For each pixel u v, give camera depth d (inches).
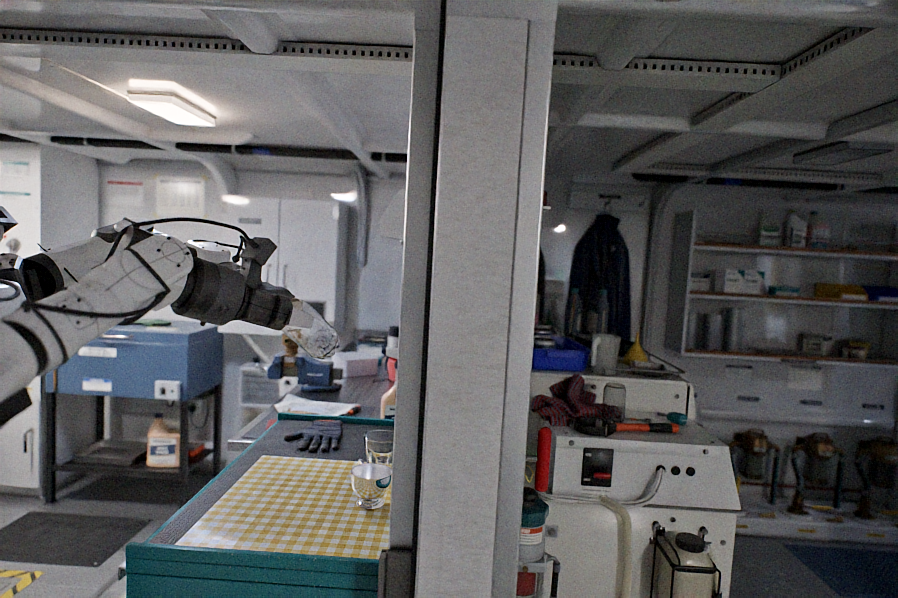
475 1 28.13
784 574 110.06
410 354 32.07
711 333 128.29
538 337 77.45
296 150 106.28
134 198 137.13
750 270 134.12
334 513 41.80
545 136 28.60
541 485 35.77
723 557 60.98
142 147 107.68
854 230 132.71
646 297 132.73
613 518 61.02
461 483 30.08
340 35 49.64
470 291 29.29
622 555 61.30
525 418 29.71
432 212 29.20
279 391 133.15
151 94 72.28
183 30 50.54
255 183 135.89
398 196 63.23
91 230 135.21
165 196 136.96
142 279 27.25
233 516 40.48
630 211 133.33
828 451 129.25
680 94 61.19
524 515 56.02
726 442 137.39
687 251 125.35
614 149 92.95
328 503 43.37
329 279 125.86
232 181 134.05
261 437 57.80
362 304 137.53
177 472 120.44
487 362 29.55
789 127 69.64
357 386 94.50
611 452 60.24
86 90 73.75
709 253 134.12
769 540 123.62
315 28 48.36
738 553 117.21
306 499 43.84
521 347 29.43
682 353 125.48
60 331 23.75
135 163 134.45
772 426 136.76
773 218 133.06
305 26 48.04
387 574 32.47
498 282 29.22
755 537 124.65
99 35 51.80
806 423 135.00
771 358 124.97
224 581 34.82
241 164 132.38
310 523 40.09
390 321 137.64
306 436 57.03
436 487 30.14
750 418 135.19
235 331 127.39
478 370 29.59
